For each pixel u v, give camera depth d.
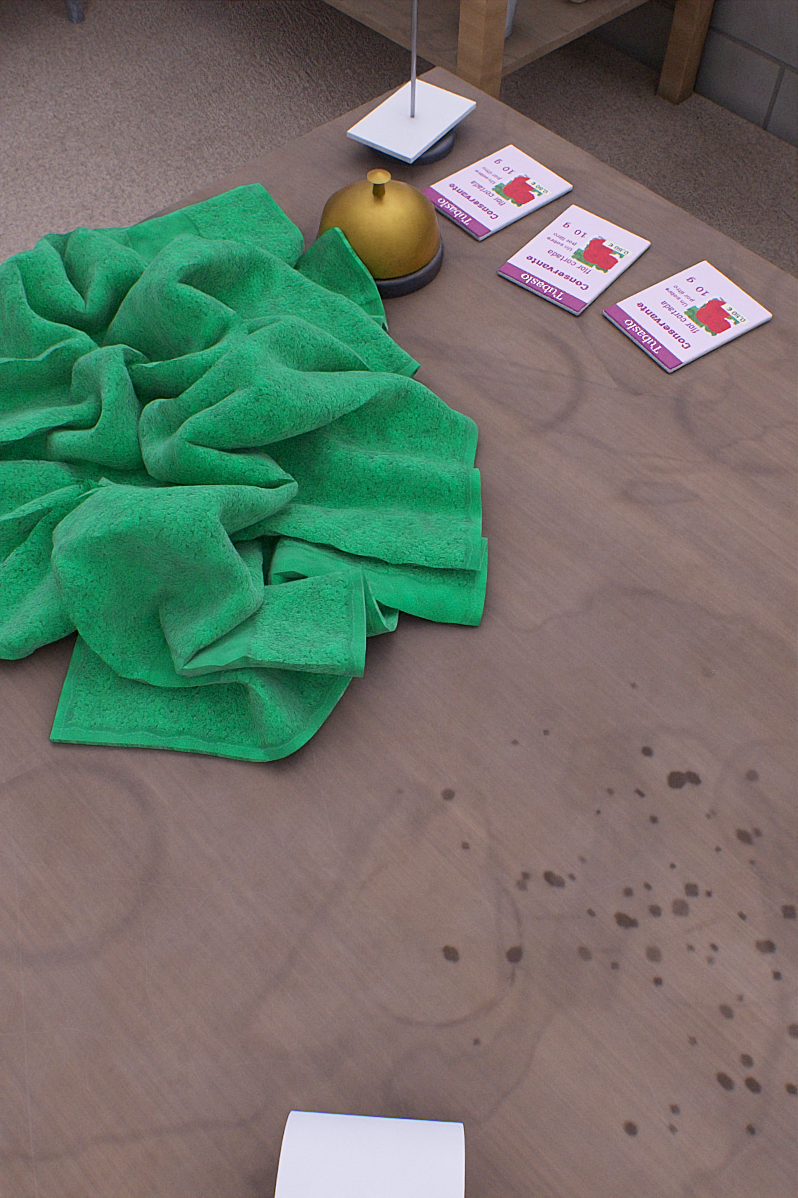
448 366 0.630
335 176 0.727
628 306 0.655
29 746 0.494
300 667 0.482
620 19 2.390
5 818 0.475
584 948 0.448
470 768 0.492
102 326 0.626
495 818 0.479
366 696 0.511
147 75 2.367
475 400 0.616
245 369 0.529
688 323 0.648
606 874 0.466
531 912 0.456
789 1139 0.408
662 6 2.290
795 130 2.232
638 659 0.524
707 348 0.636
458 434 0.590
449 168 0.734
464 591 0.533
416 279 0.657
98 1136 0.406
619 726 0.504
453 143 0.743
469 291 0.666
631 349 0.640
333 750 0.496
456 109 0.741
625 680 0.518
